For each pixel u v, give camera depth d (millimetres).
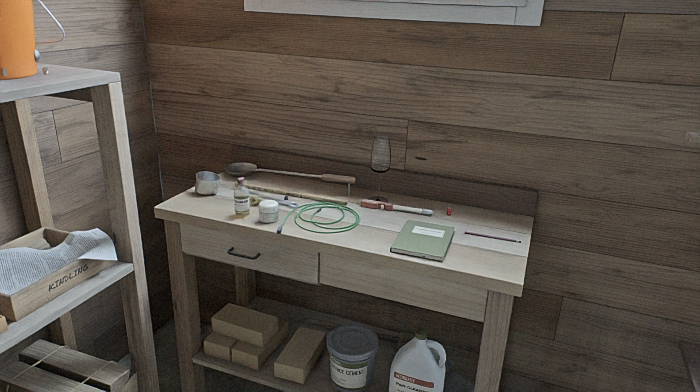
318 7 1832
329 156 2029
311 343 1982
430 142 1861
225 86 2093
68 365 1765
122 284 1707
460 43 1712
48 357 1799
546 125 1698
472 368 1978
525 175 1777
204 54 2080
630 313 1803
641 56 1542
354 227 1668
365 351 1777
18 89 1214
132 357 1814
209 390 2177
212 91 2124
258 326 1965
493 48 1680
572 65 1615
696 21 1469
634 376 1876
